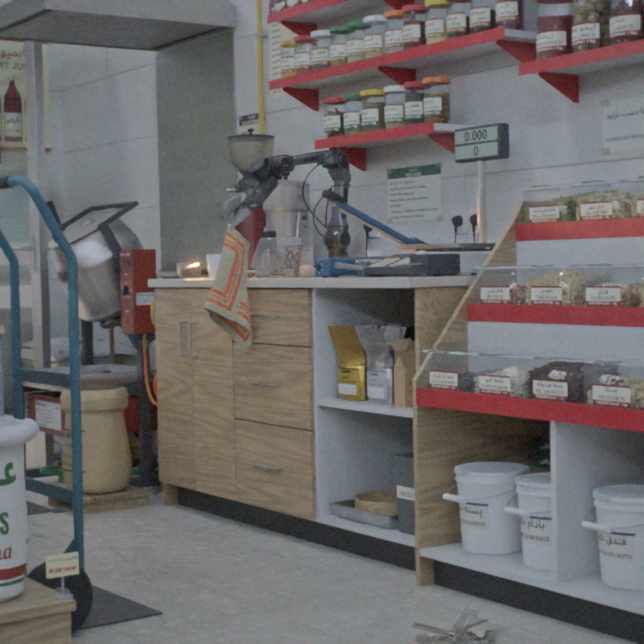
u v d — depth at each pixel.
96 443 5.107
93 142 6.859
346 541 4.299
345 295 4.373
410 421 4.538
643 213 3.600
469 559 3.670
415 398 3.800
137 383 5.543
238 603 3.674
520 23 4.088
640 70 3.848
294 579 3.942
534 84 4.205
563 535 3.396
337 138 4.760
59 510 5.131
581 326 3.523
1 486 2.696
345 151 4.885
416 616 3.501
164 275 5.114
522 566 3.573
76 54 6.985
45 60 7.103
